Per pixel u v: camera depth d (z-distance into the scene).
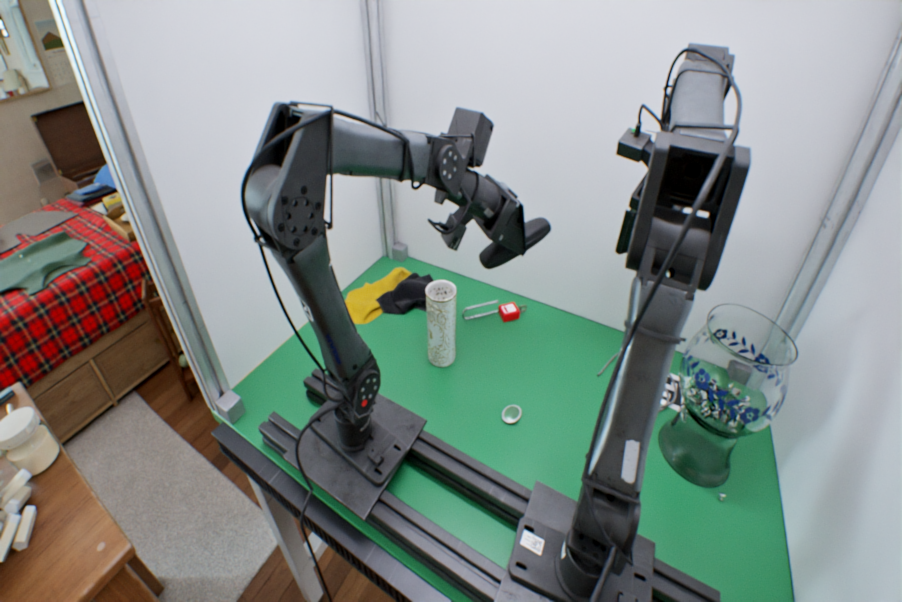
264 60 0.695
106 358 1.760
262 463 0.679
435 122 0.948
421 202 1.080
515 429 0.723
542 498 0.572
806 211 0.627
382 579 0.551
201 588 1.261
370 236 1.125
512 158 0.884
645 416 0.391
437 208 1.060
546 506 0.563
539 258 0.960
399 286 1.016
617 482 0.402
